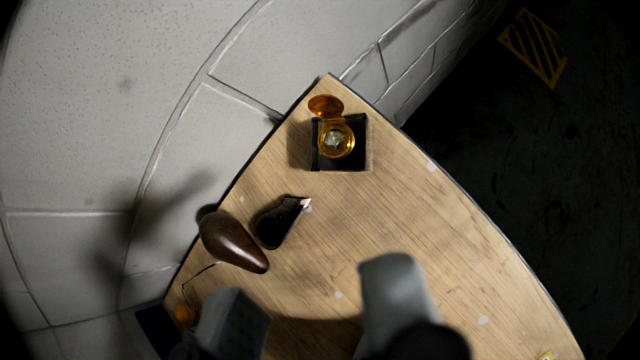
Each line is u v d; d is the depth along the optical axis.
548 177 0.824
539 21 0.821
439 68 0.696
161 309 0.385
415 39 0.418
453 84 1.029
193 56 0.155
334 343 0.253
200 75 0.179
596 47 0.633
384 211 0.249
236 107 0.244
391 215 0.246
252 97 0.252
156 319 0.351
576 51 0.722
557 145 0.808
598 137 0.682
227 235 0.253
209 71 0.182
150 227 0.253
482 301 0.200
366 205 0.256
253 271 0.269
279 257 0.288
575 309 0.632
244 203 0.312
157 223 0.262
